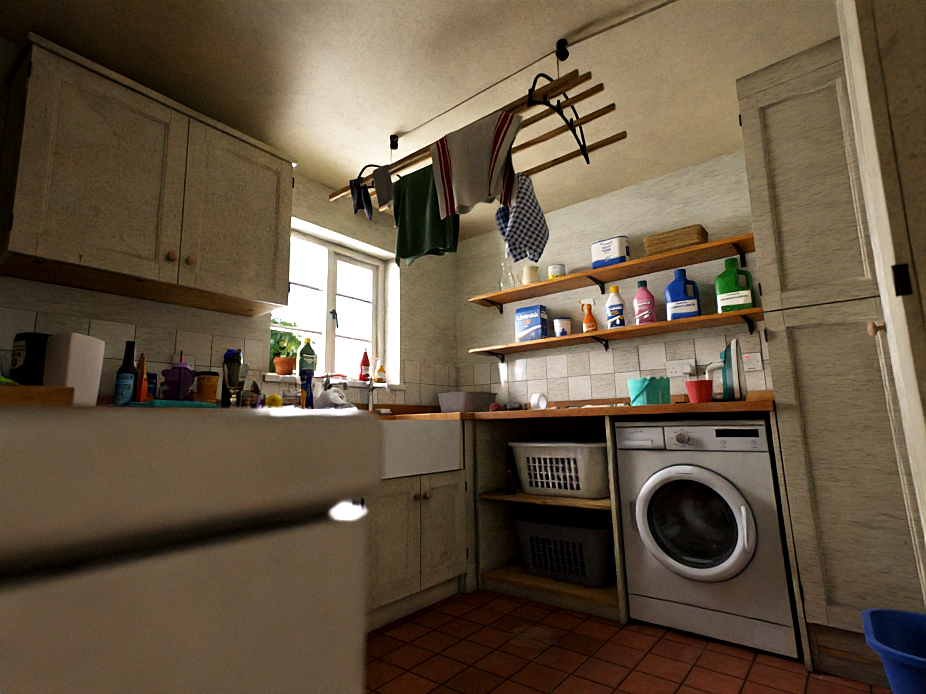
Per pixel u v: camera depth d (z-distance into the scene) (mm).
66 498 194
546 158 2631
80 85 1705
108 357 1926
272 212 2221
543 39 1833
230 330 2319
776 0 1707
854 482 1688
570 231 3174
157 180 1859
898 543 1606
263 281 2144
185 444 229
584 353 3001
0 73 1797
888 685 1599
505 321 3409
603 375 2908
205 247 1966
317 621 271
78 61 1696
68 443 196
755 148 1992
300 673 260
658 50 1904
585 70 1995
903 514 1607
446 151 1864
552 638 1966
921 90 794
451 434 2509
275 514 280
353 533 297
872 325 1146
